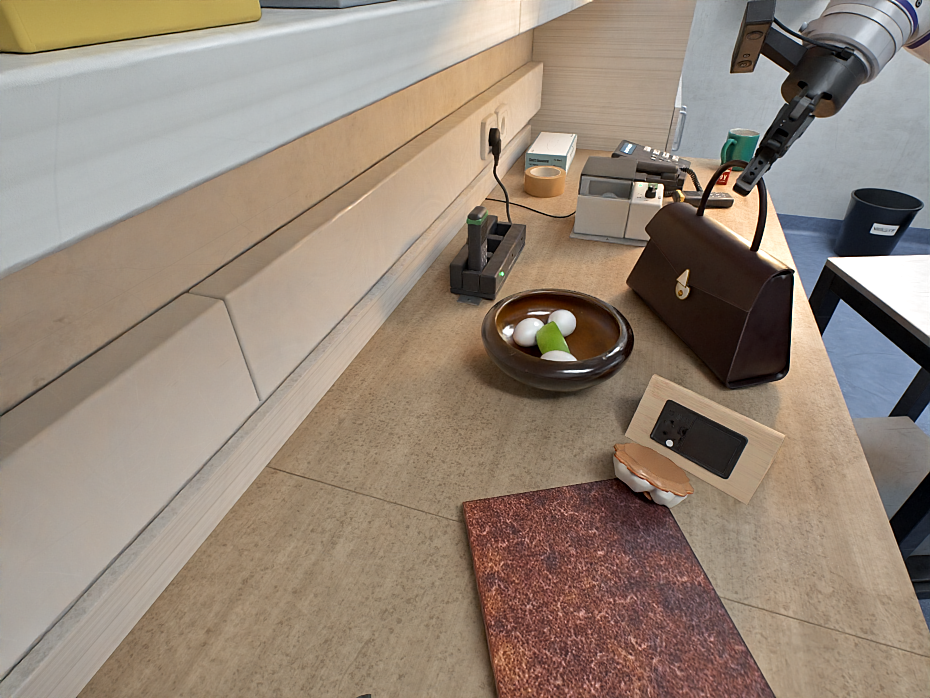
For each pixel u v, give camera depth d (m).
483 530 0.518
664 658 0.420
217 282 0.482
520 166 1.489
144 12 0.084
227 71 0.091
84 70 0.068
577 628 0.441
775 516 0.547
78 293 0.381
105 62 0.071
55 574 0.354
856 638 0.448
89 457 0.362
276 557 0.516
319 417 0.675
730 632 0.436
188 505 0.500
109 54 0.072
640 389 0.711
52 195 0.067
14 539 0.323
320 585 0.492
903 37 0.580
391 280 0.848
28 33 0.070
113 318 0.411
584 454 0.619
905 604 0.471
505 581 0.475
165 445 0.425
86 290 0.386
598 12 1.438
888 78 2.339
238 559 0.515
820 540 0.524
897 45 0.583
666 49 1.437
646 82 1.498
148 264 0.433
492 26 0.222
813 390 0.705
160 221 0.436
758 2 0.594
